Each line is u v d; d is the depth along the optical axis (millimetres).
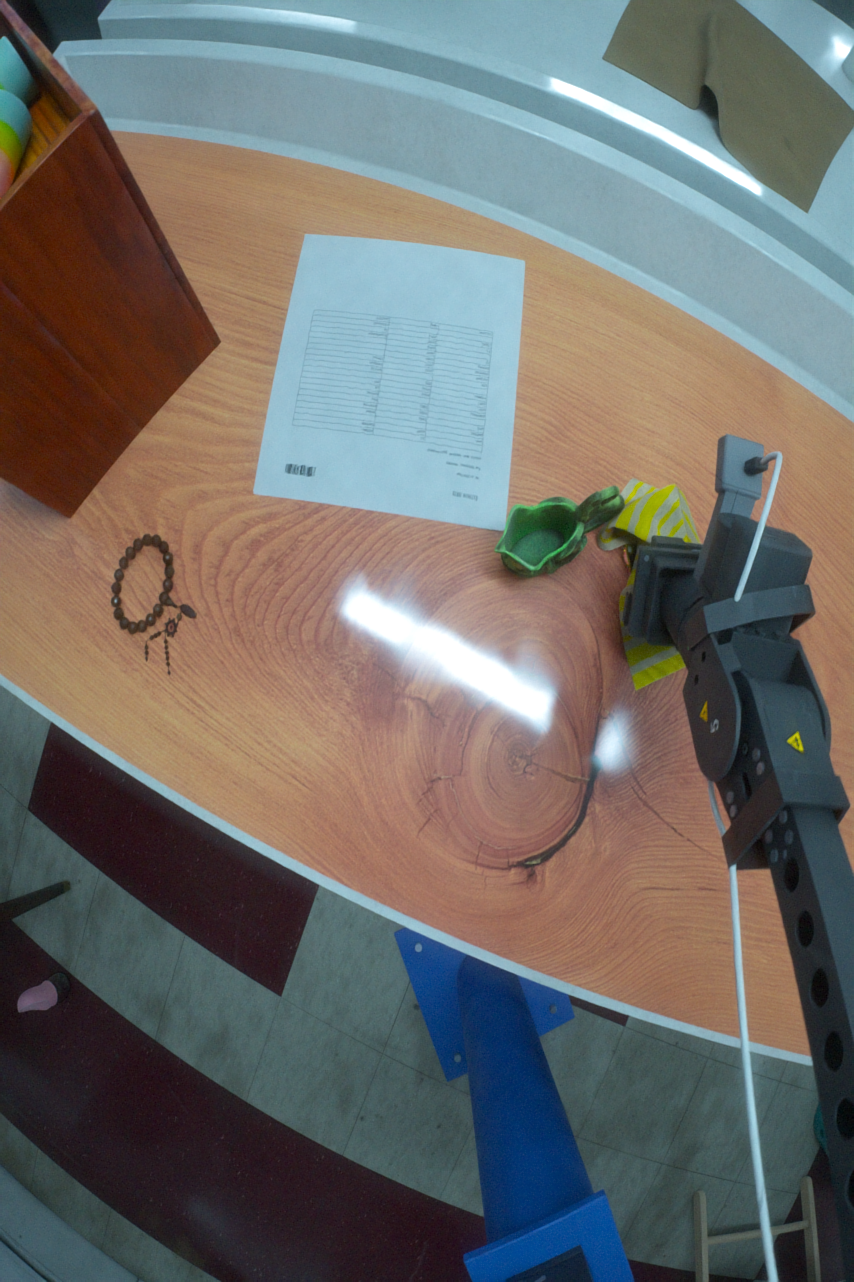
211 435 576
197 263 599
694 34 646
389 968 1323
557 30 644
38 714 1384
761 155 622
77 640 555
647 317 590
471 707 548
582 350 585
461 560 562
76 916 1330
